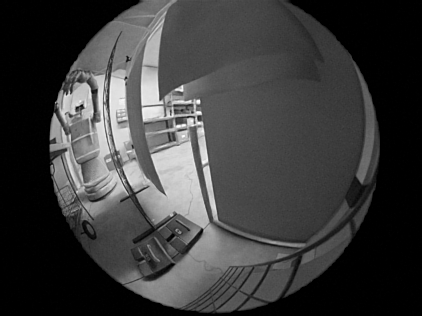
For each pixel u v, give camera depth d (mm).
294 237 230
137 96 402
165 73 155
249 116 244
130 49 386
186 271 191
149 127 2399
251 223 357
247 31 52
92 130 549
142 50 282
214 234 419
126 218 443
